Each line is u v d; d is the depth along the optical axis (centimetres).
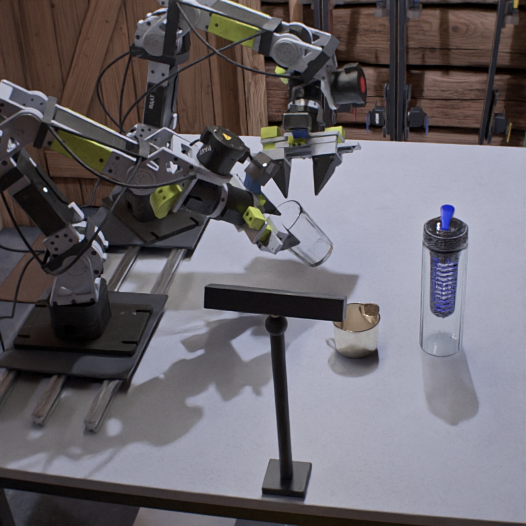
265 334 161.0
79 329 155.2
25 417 146.3
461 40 296.8
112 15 329.5
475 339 156.6
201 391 149.6
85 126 142.0
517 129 309.3
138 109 350.3
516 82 300.5
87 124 142.9
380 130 321.9
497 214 189.5
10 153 138.2
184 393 149.4
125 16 331.2
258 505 130.6
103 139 141.8
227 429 142.0
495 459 133.5
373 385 148.6
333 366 153.0
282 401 123.6
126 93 347.5
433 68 308.8
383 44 302.6
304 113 157.3
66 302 152.8
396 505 127.5
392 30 275.3
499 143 313.3
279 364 120.4
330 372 151.8
